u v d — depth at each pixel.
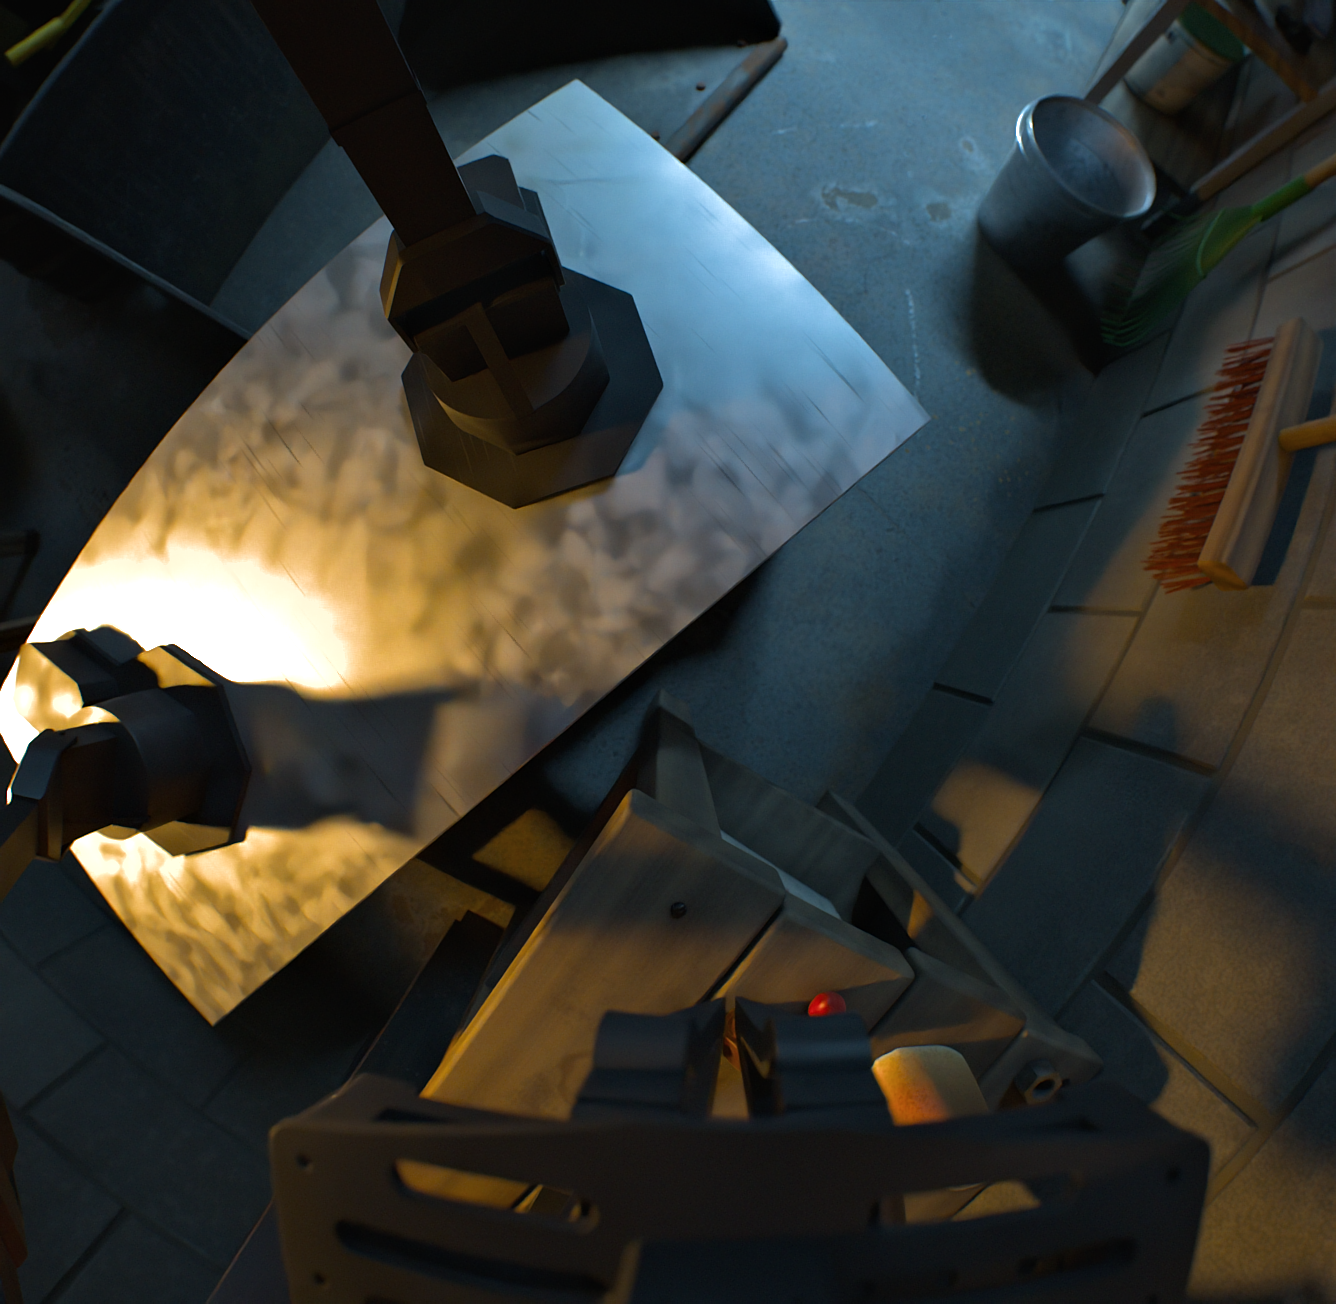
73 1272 0.306
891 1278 0.050
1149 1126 0.056
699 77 0.858
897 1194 0.054
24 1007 0.549
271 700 0.443
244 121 0.639
